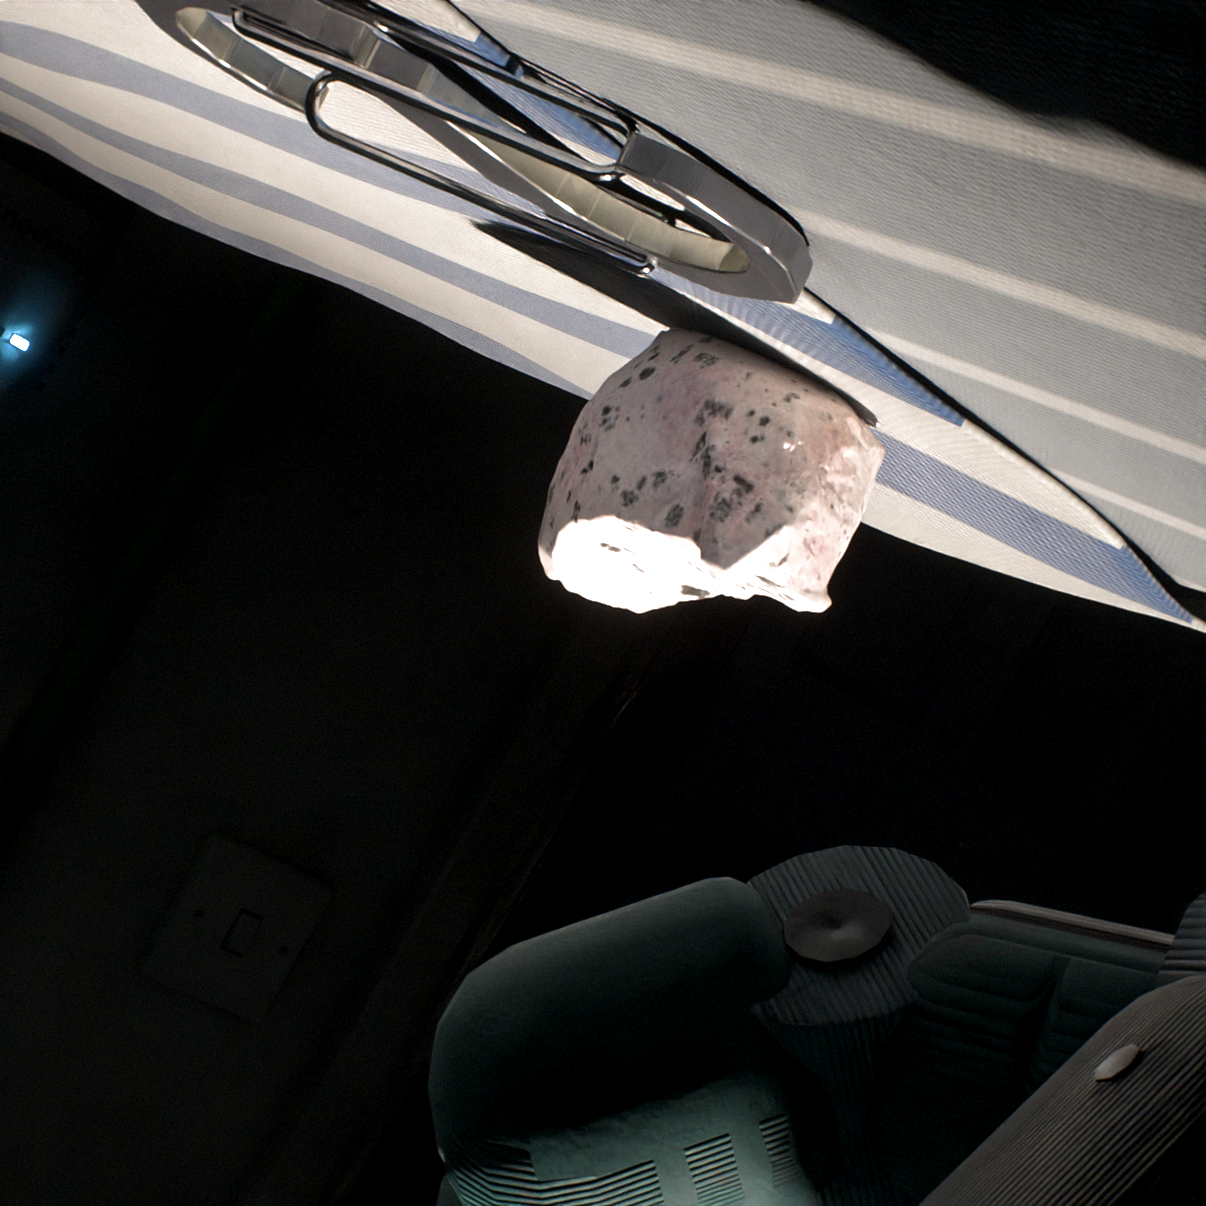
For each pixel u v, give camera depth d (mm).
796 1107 145
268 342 1386
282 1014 1568
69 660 1386
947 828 3022
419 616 1539
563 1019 146
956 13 164
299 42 259
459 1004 150
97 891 1480
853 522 334
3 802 1384
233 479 1452
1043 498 326
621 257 279
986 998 142
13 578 1401
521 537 1561
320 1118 1581
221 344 1426
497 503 1545
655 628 1619
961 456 332
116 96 494
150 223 1385
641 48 221
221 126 446
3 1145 1494
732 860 3263
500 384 1524
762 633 3356
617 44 225
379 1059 1591
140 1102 1534
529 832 1609
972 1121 141
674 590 359
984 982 143
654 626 1619
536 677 1590
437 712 1565
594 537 353
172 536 1388
